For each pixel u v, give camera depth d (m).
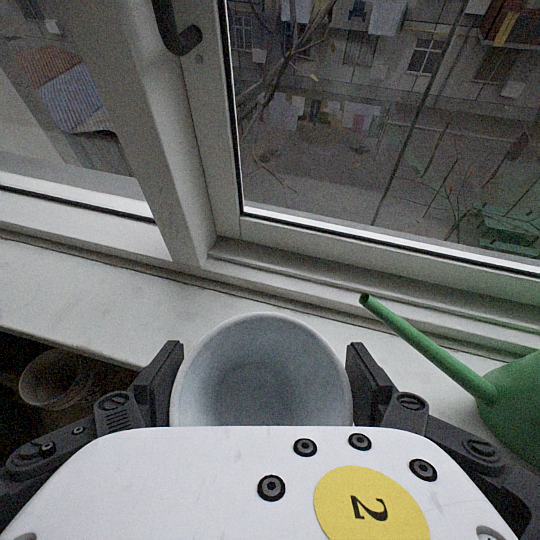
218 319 0.348
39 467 0.081
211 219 0.358
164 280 0.378
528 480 0.082
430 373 0.318
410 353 0.330
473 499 0.061
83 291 0.365
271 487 0.058
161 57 0.203
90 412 0.473
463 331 0.325
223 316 0.351
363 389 0.120
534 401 0.236
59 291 0.364
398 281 0.360
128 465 0.066
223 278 0.368
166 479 0.061
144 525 0.052
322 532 0.051
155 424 0.109
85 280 0.374
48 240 0.411
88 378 0.425
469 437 0.094
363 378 0.120
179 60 0.223
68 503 0.057
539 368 0.236
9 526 0.054
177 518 0.053
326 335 0.340
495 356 0.331
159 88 0.208
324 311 0.358
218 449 0.070
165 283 0.375
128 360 0.317
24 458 0.082
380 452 0.071
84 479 0.062
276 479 0.060
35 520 0.054
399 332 0.220
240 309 0.357
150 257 0.374
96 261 0.394
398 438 0.077
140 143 0.231
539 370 0.235
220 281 0.376
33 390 0.408
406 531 0.052
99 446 0.072
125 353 0.321
